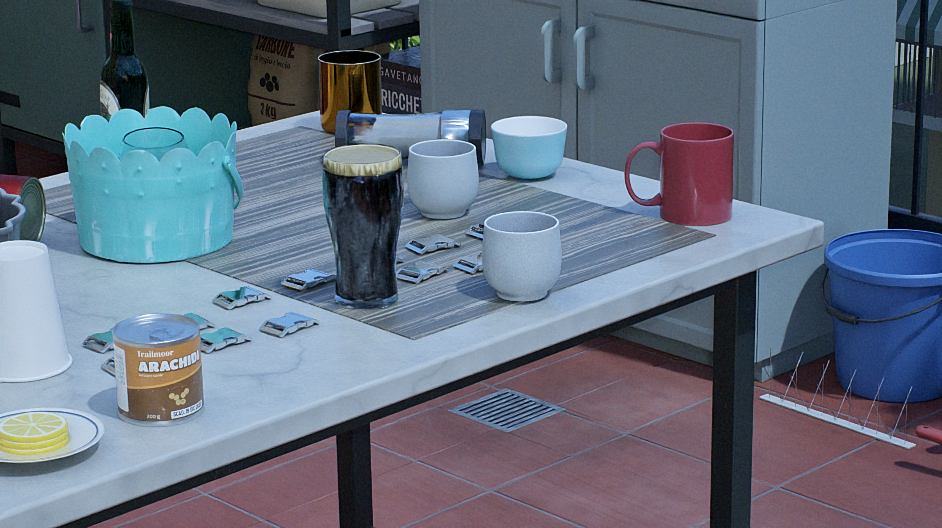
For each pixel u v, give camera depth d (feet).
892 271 13.648
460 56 14.497
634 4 13.294
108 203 7.742
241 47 17.393
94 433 6.230
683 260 7.747
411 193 8.224
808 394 13.283
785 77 12.935
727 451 8.379
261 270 7.699
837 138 13.425
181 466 6.231
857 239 13.584
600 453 12.493
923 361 13.014
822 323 13.726
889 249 13.621
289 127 9.552
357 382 6.693
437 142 8.341
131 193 7.698
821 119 13.270
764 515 11.678
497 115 14.376
